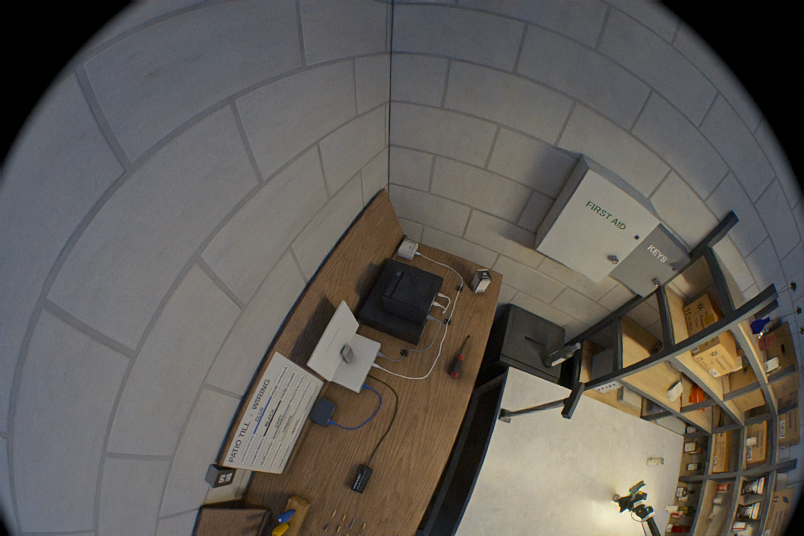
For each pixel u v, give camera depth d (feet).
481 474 3.203
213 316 1.542
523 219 3.211
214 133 0.826
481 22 0.899
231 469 2.089
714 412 2.745
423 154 2.910
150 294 0.947
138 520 0.894
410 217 4.169
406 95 2.105
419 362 3.435
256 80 0.781
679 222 1.585
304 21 0.597
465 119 2.188
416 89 1.989
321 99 1.369
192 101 0.552
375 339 3.536
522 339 4.728
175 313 1.182
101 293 0.615
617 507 2.811
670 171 1.193
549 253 3.006
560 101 1.425
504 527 2.876
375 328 3.536
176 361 1.293
